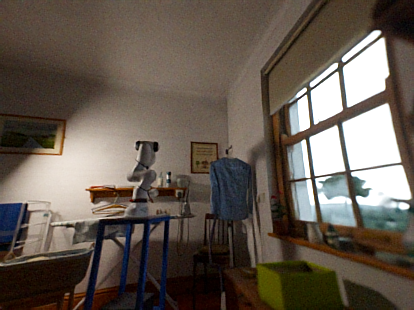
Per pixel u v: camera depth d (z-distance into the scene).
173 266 2.578
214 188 2.106
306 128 1.653
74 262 1.650
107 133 2.751
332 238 1.283
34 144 2.550
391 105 1.118
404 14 0.817
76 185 2.545
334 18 1.447
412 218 0.933
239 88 2.776
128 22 2.042
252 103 2.358
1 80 2.643
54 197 2.477
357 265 1.136
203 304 2.278
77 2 1.906
